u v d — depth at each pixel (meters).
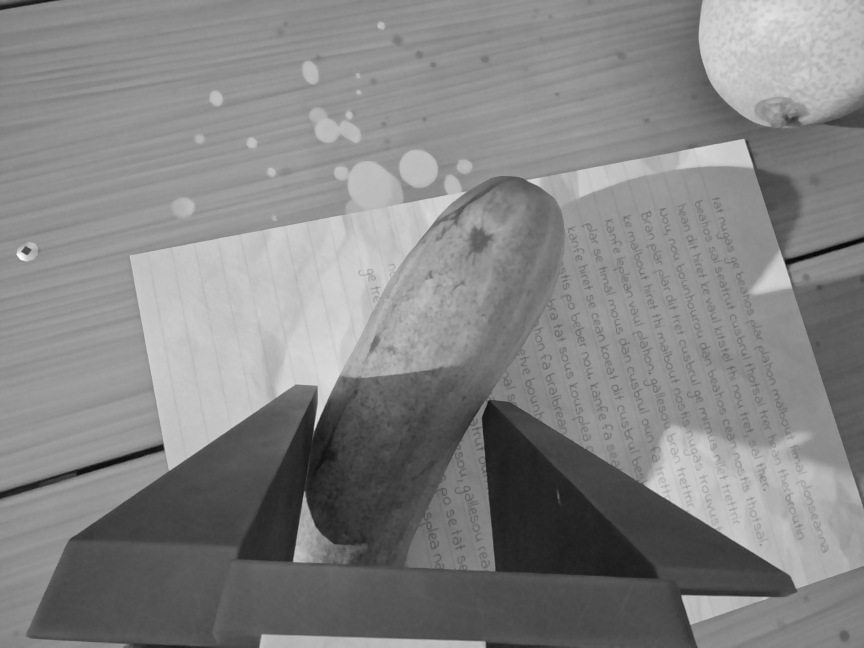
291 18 0.201
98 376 0.175
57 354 0.175
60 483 0.170
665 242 0.206
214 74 0.195
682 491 0.193
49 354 0.174
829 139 0.223
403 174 0.198
